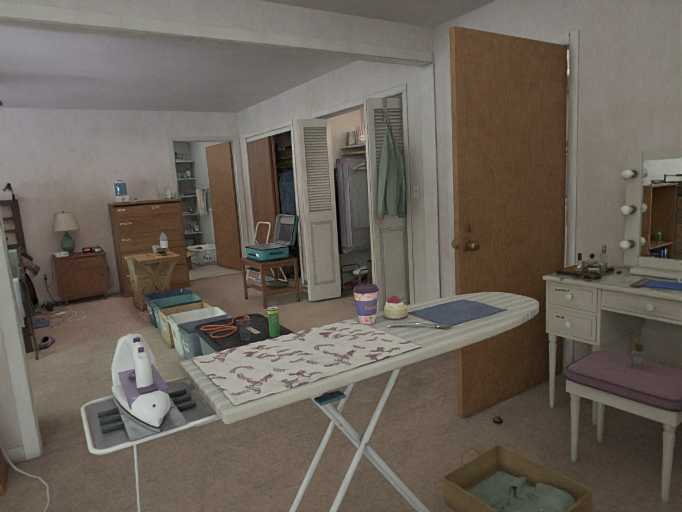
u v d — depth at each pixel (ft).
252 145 22.418
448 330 4.541
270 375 3.713
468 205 7.934
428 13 10.716
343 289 19.009
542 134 8.804
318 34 10.131
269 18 9.509
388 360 3.894
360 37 10.702
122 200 19.842
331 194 17.075
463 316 4.929
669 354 8.190
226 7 9.027
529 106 8.522
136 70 14.109
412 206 13.350
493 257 8.412
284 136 24.523
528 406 8.785
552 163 9.058
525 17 9.618
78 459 7.910
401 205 13.151
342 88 15.452
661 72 7.702
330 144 16.823
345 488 4.188
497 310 5.050
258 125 21.437
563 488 6.146
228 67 14.463
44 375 11.782
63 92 16.398
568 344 9.773
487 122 7.977
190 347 11.343
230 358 4.134
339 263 18.943
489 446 7.581
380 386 10.029
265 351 4.241
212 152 25.359
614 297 7.340
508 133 8.290
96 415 3.451
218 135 23.001
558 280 8.072
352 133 17.819
